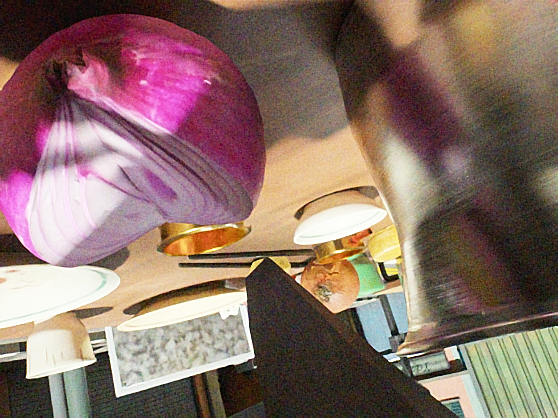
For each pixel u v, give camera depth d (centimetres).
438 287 13.7
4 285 32.7
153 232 31.8
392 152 13.8
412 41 12.2
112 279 33.3
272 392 11.2
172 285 52.0
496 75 11.0
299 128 22.5
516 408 350.6
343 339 10.2
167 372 156.6
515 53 10.7
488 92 11.1
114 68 9.4
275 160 25.6
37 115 9.5
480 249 12.1
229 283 61.6
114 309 56.5
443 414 9.2
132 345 157.4
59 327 47.9
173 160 11.0
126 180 12.8
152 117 9.6
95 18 11.0
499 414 355.3
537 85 10.5
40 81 9.4
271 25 14.8
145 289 50.0
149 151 10.9
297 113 21.0
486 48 11.0
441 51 11.7
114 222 13.4
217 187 11.9
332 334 10.4
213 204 13.2
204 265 45.0
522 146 10.8
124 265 38.1
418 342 14.0
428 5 11.9
